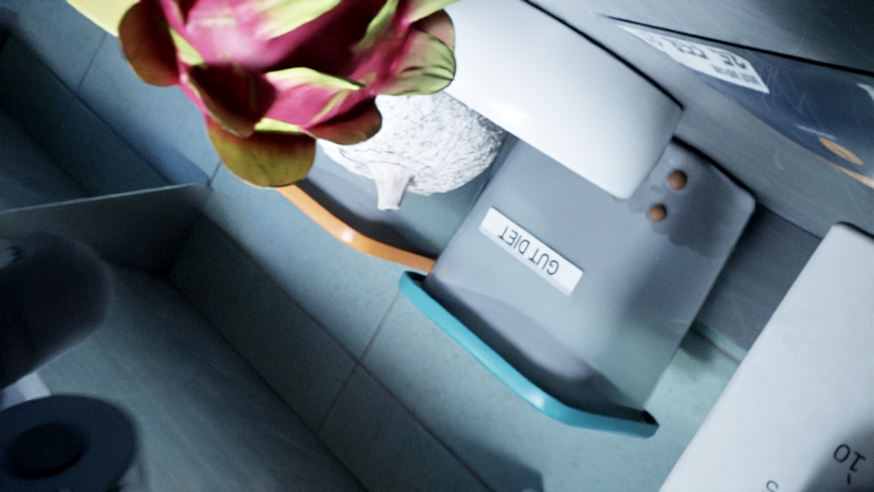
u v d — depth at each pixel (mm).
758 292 683
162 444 740
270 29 268
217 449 781
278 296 981
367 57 293
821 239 667
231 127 275
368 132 297
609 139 376
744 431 303
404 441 859
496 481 799
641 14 260
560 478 767
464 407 830
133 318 923
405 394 868
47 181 1148
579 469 759
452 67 281
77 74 1256
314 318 947
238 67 287
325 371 926
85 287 151
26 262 147
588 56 365
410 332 878
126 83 1194
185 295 1057
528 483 782
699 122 421
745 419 303
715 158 545
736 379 308
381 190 529
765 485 297
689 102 376
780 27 190
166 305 1000
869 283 291
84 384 758
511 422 801
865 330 289
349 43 286
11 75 1344
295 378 946
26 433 99
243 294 1010
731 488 302
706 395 714
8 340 141
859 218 421
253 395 916
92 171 1199
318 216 677
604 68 367
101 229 996
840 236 298
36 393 731
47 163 1210
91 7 410
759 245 689
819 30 176
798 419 295
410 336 877
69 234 974
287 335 963
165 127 1136
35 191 1094
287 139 331
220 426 820
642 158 392
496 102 371
